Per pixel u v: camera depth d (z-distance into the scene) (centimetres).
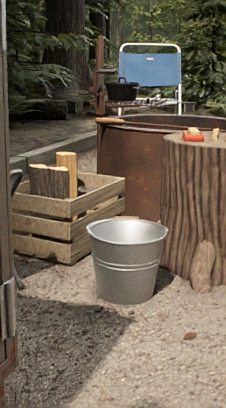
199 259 177.3
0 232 84.3
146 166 233.1
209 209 173.6
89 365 132.8
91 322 153.9
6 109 80.7
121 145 239.3
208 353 137.3
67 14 711.5
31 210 197.1
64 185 195.6
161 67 436.0
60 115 620.2
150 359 134.6
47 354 137.9
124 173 241.8
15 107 546.0
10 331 90.1
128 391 121.9
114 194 217.3
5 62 78.4
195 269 177.5
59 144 399.3
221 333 147.4
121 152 240.3
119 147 240.7
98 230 175.2
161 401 117.5
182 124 292.5
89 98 638.0
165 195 186.3
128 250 156.7
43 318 157.2
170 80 431.8
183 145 173.0
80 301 168.2
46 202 192.4
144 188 236.8
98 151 288.4
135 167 236.6
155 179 232.9
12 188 168.9
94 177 230.6
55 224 193.1
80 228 196.9
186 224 179.5
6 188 84.3
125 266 159.2
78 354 137.9
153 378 126.9
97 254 163.4
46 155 374.4
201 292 172.8
